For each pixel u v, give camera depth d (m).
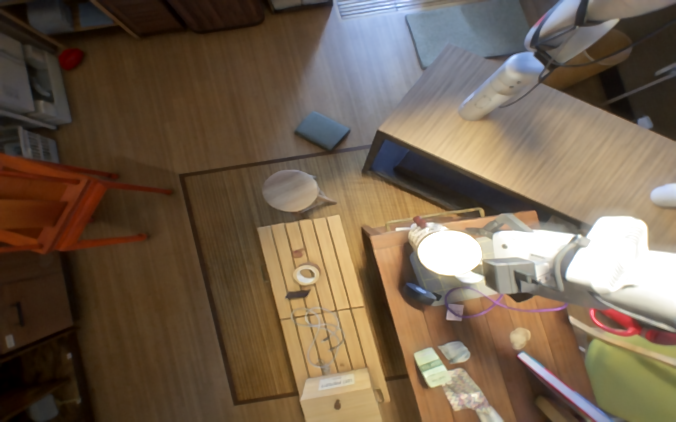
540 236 0.230
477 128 0.647
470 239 0.321
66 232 0.911
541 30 0.349
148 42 1.383
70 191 0.877
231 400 1.270
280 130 1.351
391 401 1.267
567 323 0.579
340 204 1.327
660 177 0.638
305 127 1.319
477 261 0.320
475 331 0.578
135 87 1.368
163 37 1.384
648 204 0.635
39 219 0.819
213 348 1.286
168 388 1.275
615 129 0.646
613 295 0.167
